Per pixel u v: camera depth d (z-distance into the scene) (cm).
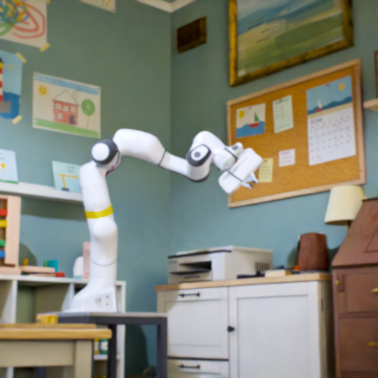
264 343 308.5
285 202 373.0
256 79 399.1
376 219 289.3
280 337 302.4
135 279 417.5
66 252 390.9
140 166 431.6
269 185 381.1
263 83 395.6
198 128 431.2
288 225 369.5
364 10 350.8
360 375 270.3
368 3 349.5
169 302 357.8
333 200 324.1
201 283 340.6
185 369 342.2
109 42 430.0
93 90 417.4
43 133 392.3
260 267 353.9
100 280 306.1
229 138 407.2
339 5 361.3
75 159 403.0
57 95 401.2
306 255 308.3
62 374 343.5
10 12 389.6
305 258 308.2
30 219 379.9
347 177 344.4
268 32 396.0
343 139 348.9
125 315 292.8
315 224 356.7
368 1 349.7
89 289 303.9
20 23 392.6
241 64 408.8
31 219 380.2
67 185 390.6
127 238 418.0
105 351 361.8
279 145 379.4
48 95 397.5
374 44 343.9
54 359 180.9
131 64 438.3
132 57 439.6
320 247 308.6
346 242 289.9
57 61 404.7
